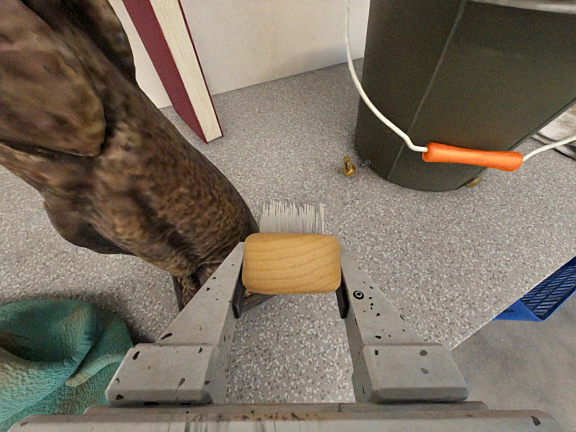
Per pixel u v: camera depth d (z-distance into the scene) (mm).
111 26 76
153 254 114
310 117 464
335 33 543
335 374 220
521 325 1053
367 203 339
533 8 136
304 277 69
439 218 323
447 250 295
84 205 93
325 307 255
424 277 275
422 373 53
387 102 270
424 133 262
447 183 323
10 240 304
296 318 249
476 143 250
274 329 243
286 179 367
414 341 61
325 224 318
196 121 380
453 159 254
